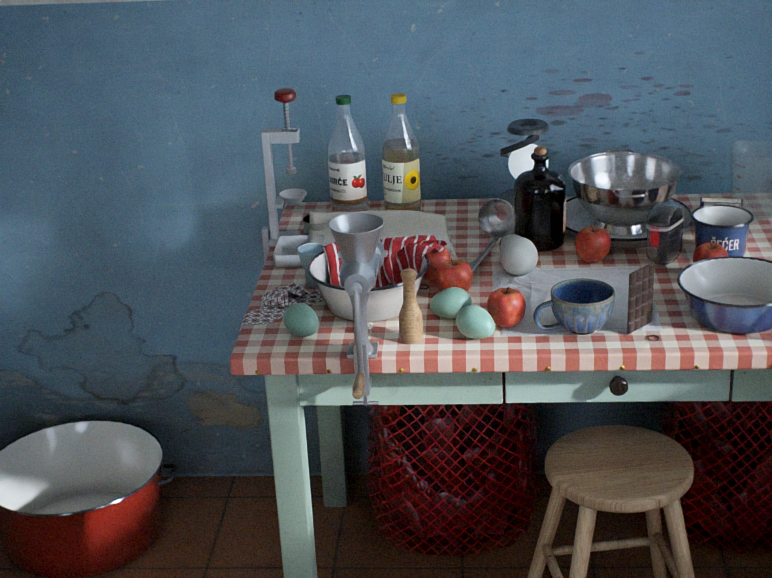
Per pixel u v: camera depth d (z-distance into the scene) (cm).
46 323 333.1
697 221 266.4
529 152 289.7
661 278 262.8
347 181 293.3
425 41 297.5
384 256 241.0
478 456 297.1
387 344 241.7
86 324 332.6
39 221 321.4
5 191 318.6
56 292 329.3
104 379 339.0
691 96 299.4
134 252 323.5
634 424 335.9
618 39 294.8
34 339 335.3
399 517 313.0
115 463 341.4
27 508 336.0
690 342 237.2
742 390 244.3
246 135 309.2
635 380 244.4
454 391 247.7
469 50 297.8
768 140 302.7
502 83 300.5
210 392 338.9
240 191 315.2
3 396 342.9
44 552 306.9
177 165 313.3
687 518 309.7
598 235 267.3
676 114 301.3
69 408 343.3
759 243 276.6
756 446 292.6
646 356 234.1
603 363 235.1
